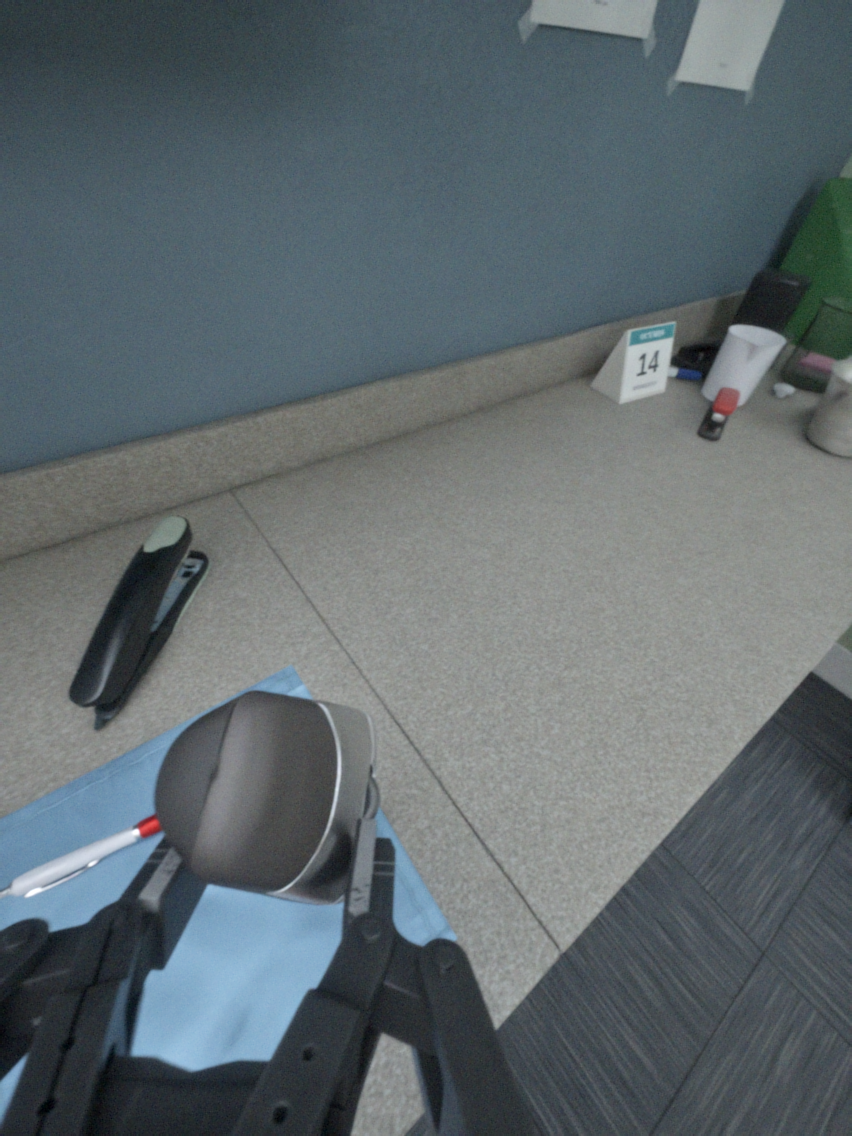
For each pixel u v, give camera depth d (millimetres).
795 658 493
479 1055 92
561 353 865
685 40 641
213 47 384
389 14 438
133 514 566
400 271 600
